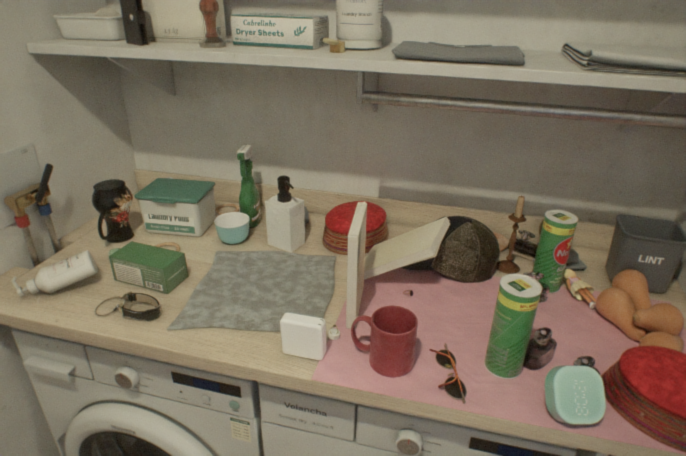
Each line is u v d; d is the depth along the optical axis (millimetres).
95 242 1251
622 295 960
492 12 1094
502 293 785
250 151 1279
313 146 1354
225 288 1070
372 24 1006
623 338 942
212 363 882
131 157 1511
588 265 1188
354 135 1309
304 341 861
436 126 1242
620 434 740
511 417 768
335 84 1260
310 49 1032
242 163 1242
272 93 1315
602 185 1201
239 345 911
